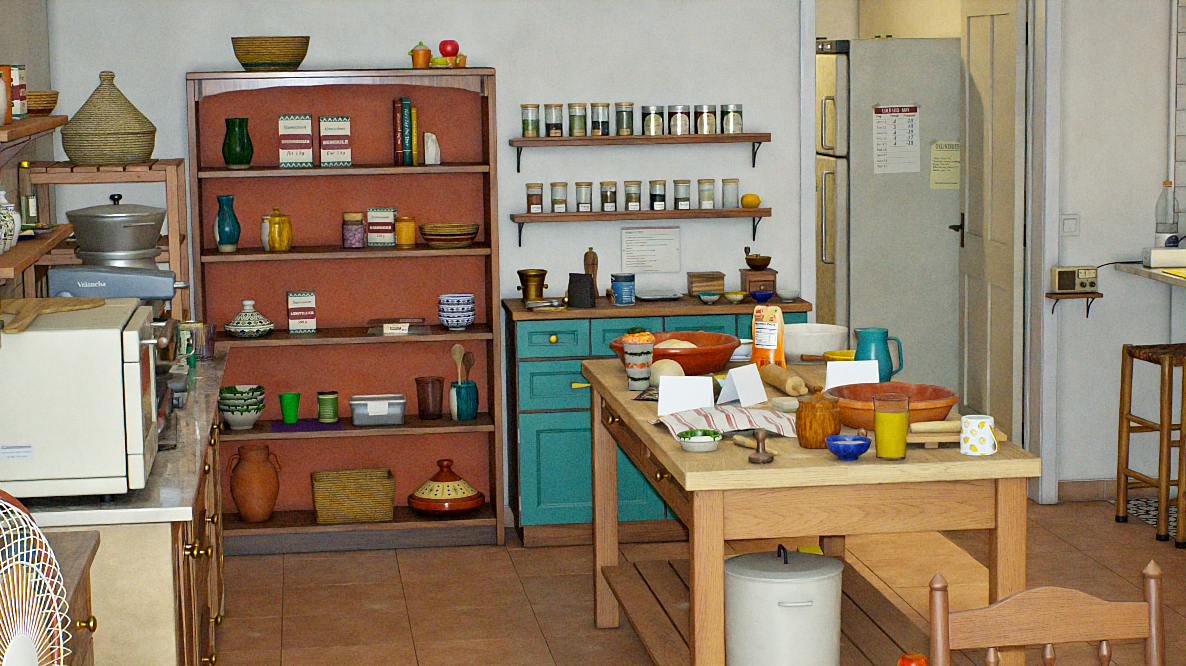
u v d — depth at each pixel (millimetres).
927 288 9817
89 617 4094
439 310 8163
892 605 6377
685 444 5328
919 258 9795
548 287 8359
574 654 6646
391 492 8103
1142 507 8630
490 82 7919
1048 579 7493
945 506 5216
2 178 6637
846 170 9707
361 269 8249
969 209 9547
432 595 7397
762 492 5153
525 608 7204
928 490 5205
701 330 7988
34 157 7451
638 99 8317
